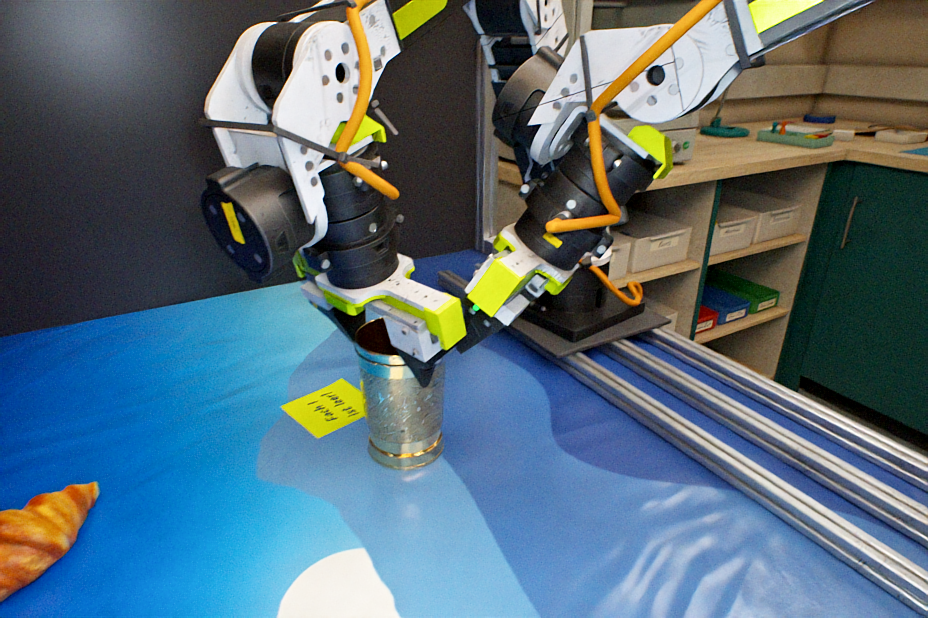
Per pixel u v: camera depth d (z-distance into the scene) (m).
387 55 0.389
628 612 0.406
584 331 0.712
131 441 0.575
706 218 1.704
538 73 0.415
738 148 1.838
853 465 0.546
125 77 0.741
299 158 0.348
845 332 2.005
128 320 0.820
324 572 0.435
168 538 0.464
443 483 0.523
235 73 0.373
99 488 0.515
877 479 0.529
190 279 0.867
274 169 0.363
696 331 1.919
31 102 0.703
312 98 0.344
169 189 0.811
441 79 0.952
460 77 0.967
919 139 1.943
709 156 1.712
